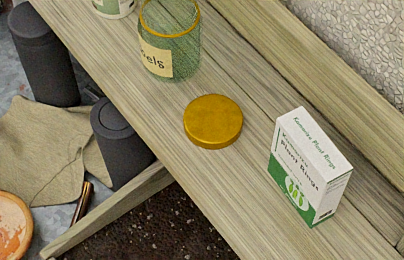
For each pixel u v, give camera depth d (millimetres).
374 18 592
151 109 721
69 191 1005
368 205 662
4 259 937
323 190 578
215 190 670
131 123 725
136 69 750
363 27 611
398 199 666
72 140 1038
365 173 681
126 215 938
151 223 931
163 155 692
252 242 641
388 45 595
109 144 836
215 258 905
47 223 985
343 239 643
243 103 726
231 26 784
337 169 570
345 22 630
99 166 1016
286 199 665
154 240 919
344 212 658
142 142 857
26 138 1052
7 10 1203
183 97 730
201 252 907
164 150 694
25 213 941
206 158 690
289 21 644
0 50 1155
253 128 709
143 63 735
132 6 785
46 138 1032
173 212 939
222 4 724
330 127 710
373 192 670
